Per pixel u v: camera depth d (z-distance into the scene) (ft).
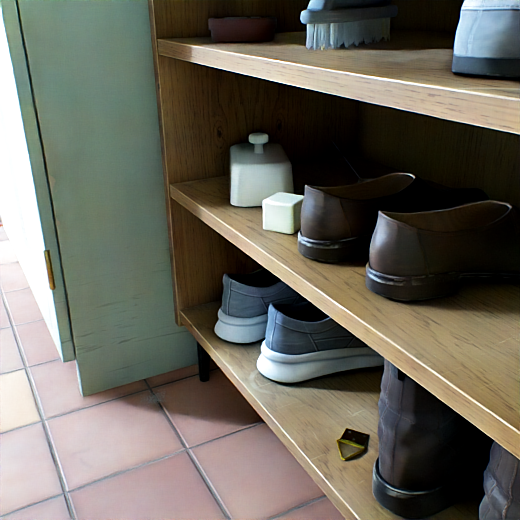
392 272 1.719
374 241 1.740
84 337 3.075
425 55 1.784
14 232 4.104
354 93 1.483
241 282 2.898
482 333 1.578
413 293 1.726
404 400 1.740
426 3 2.657
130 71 2.739
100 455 2.783
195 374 3.346
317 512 2.458
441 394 1.415
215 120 2.862
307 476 2.635
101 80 2.697
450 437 1.798
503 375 1.408
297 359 2.488
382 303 1.736
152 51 2.683
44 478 2.667
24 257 3.826
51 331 3.278
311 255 1.997
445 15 2.577
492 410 1.294
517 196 2.424
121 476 2.661
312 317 2.678
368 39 2.191
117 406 3.105
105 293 3.045
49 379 3.338
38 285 3.410
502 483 1.501
